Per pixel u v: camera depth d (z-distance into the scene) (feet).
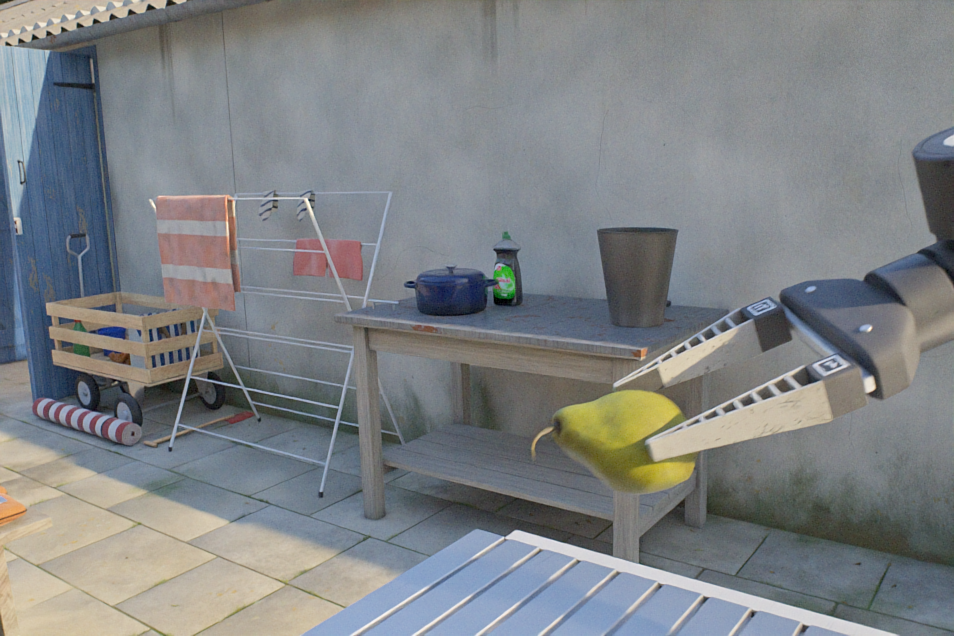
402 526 10.006
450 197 11.582
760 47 8.809
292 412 14.358
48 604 8.371
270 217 13.868
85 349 15.229
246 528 10.075
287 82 13.113
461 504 10.616
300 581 8.736
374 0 11.806
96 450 13.089
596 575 3.334
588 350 7.869
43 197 15.490
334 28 12.342
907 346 1.497
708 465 9.955
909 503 8.665
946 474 8.406
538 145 10.617
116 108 16.022
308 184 13.205
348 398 13.467
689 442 1.556
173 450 12.990
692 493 9.635
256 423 14.254
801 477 9.309
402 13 11.550
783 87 8.739
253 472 11.945
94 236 16.574
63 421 14.192
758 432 1.536
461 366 11.376
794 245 8.944
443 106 11.397
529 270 11.010
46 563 9.274
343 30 12.243
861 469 8.904
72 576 8.958
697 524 9.661
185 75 14.598
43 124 15.404
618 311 8.558
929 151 1.572
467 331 8.690
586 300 10.238
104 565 9.200
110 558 9.367
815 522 9.292
